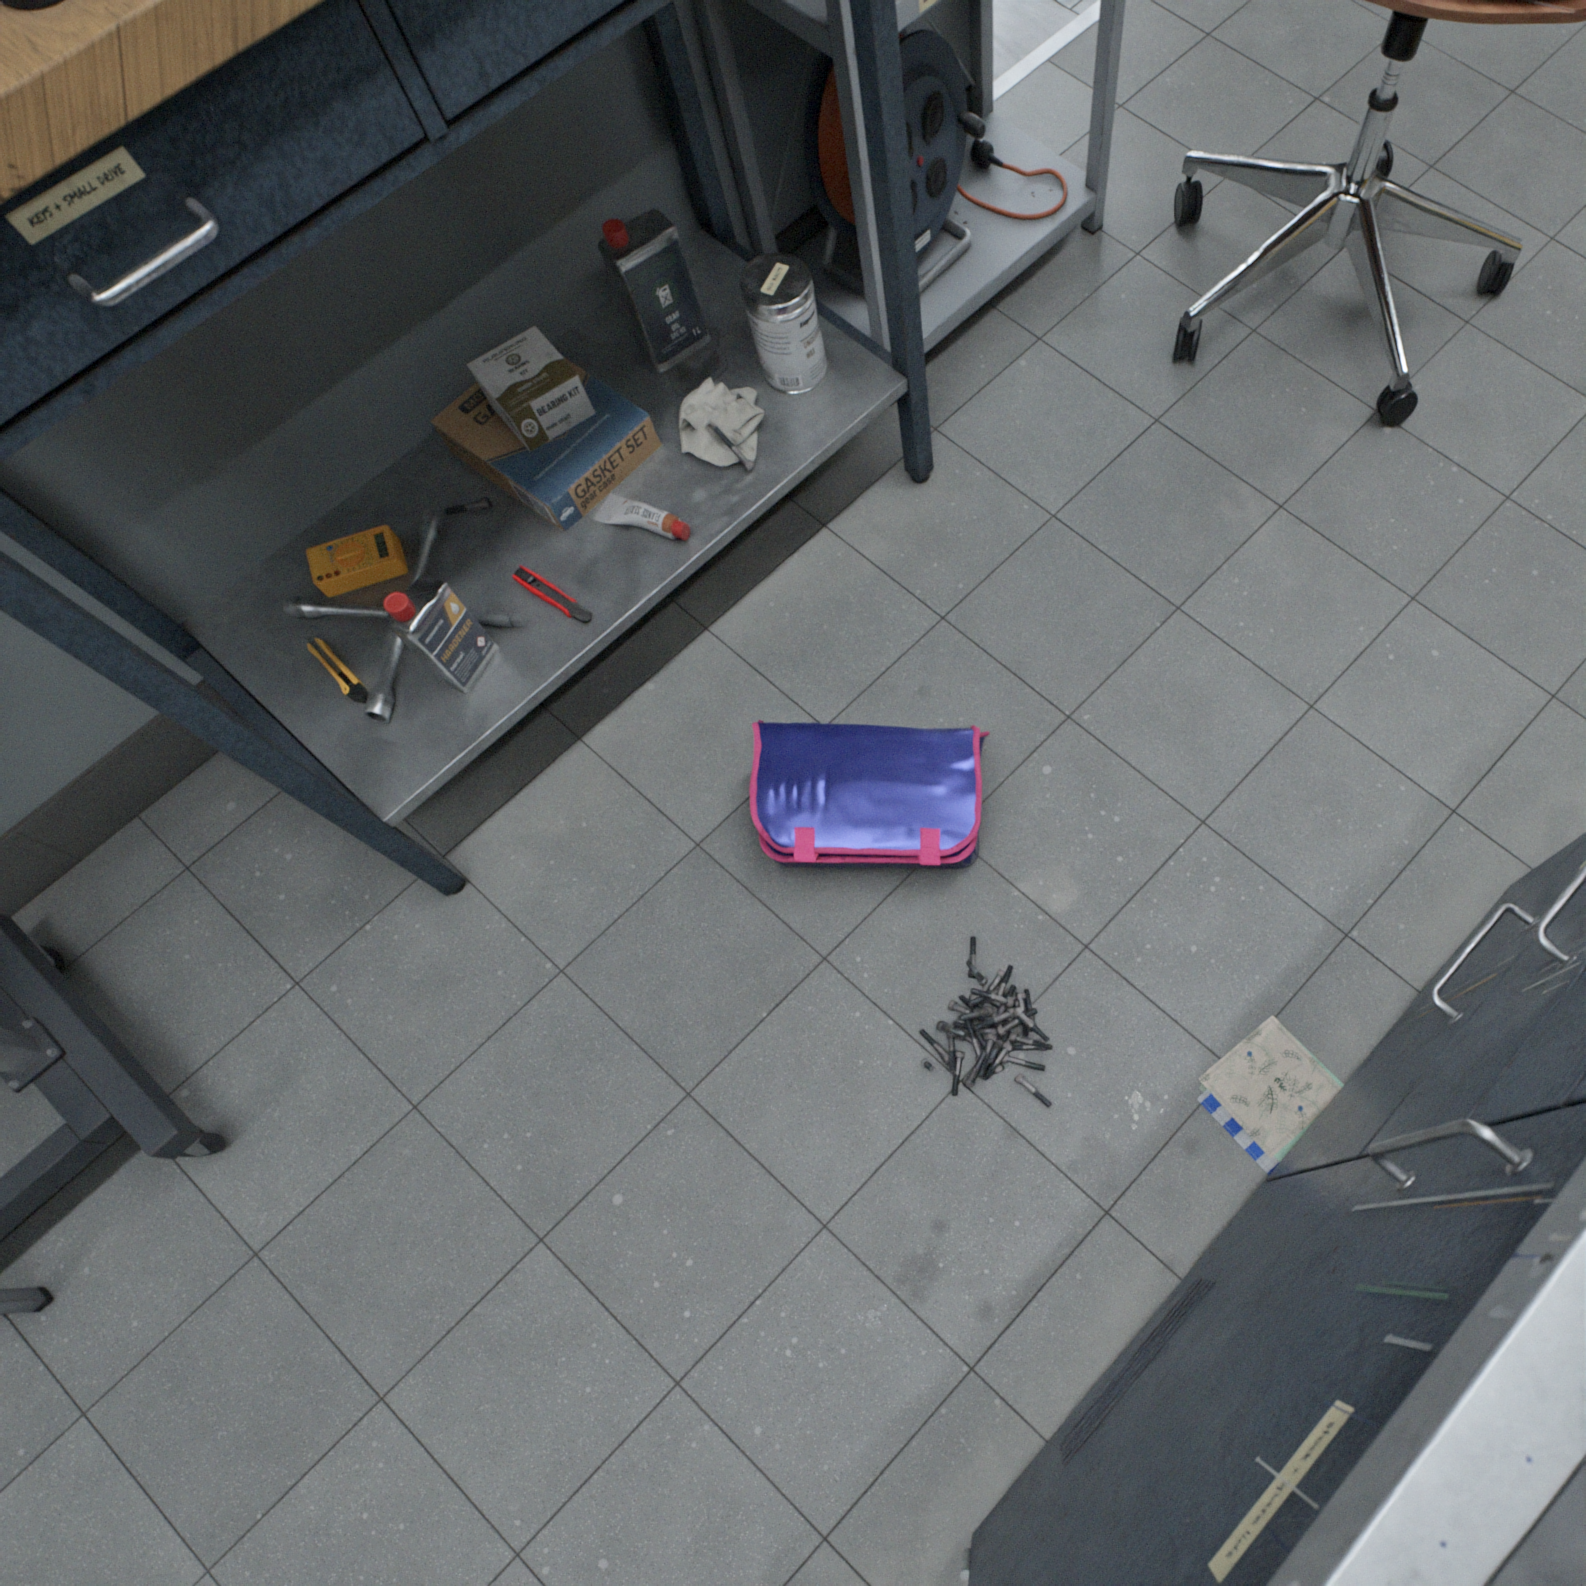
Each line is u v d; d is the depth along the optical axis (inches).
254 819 55.43
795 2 44.65
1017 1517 35.86
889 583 59.53
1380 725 56.83
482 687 48.63
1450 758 56.24
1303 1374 22.13
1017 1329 47.95
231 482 47.96
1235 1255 37.86
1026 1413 46.92
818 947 53.27
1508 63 71.44
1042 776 56.00
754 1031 52.03
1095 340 64.58
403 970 52.99
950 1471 46.26
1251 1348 26.99
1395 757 56.27
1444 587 59.35
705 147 52.40
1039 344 64.49
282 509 50.59
